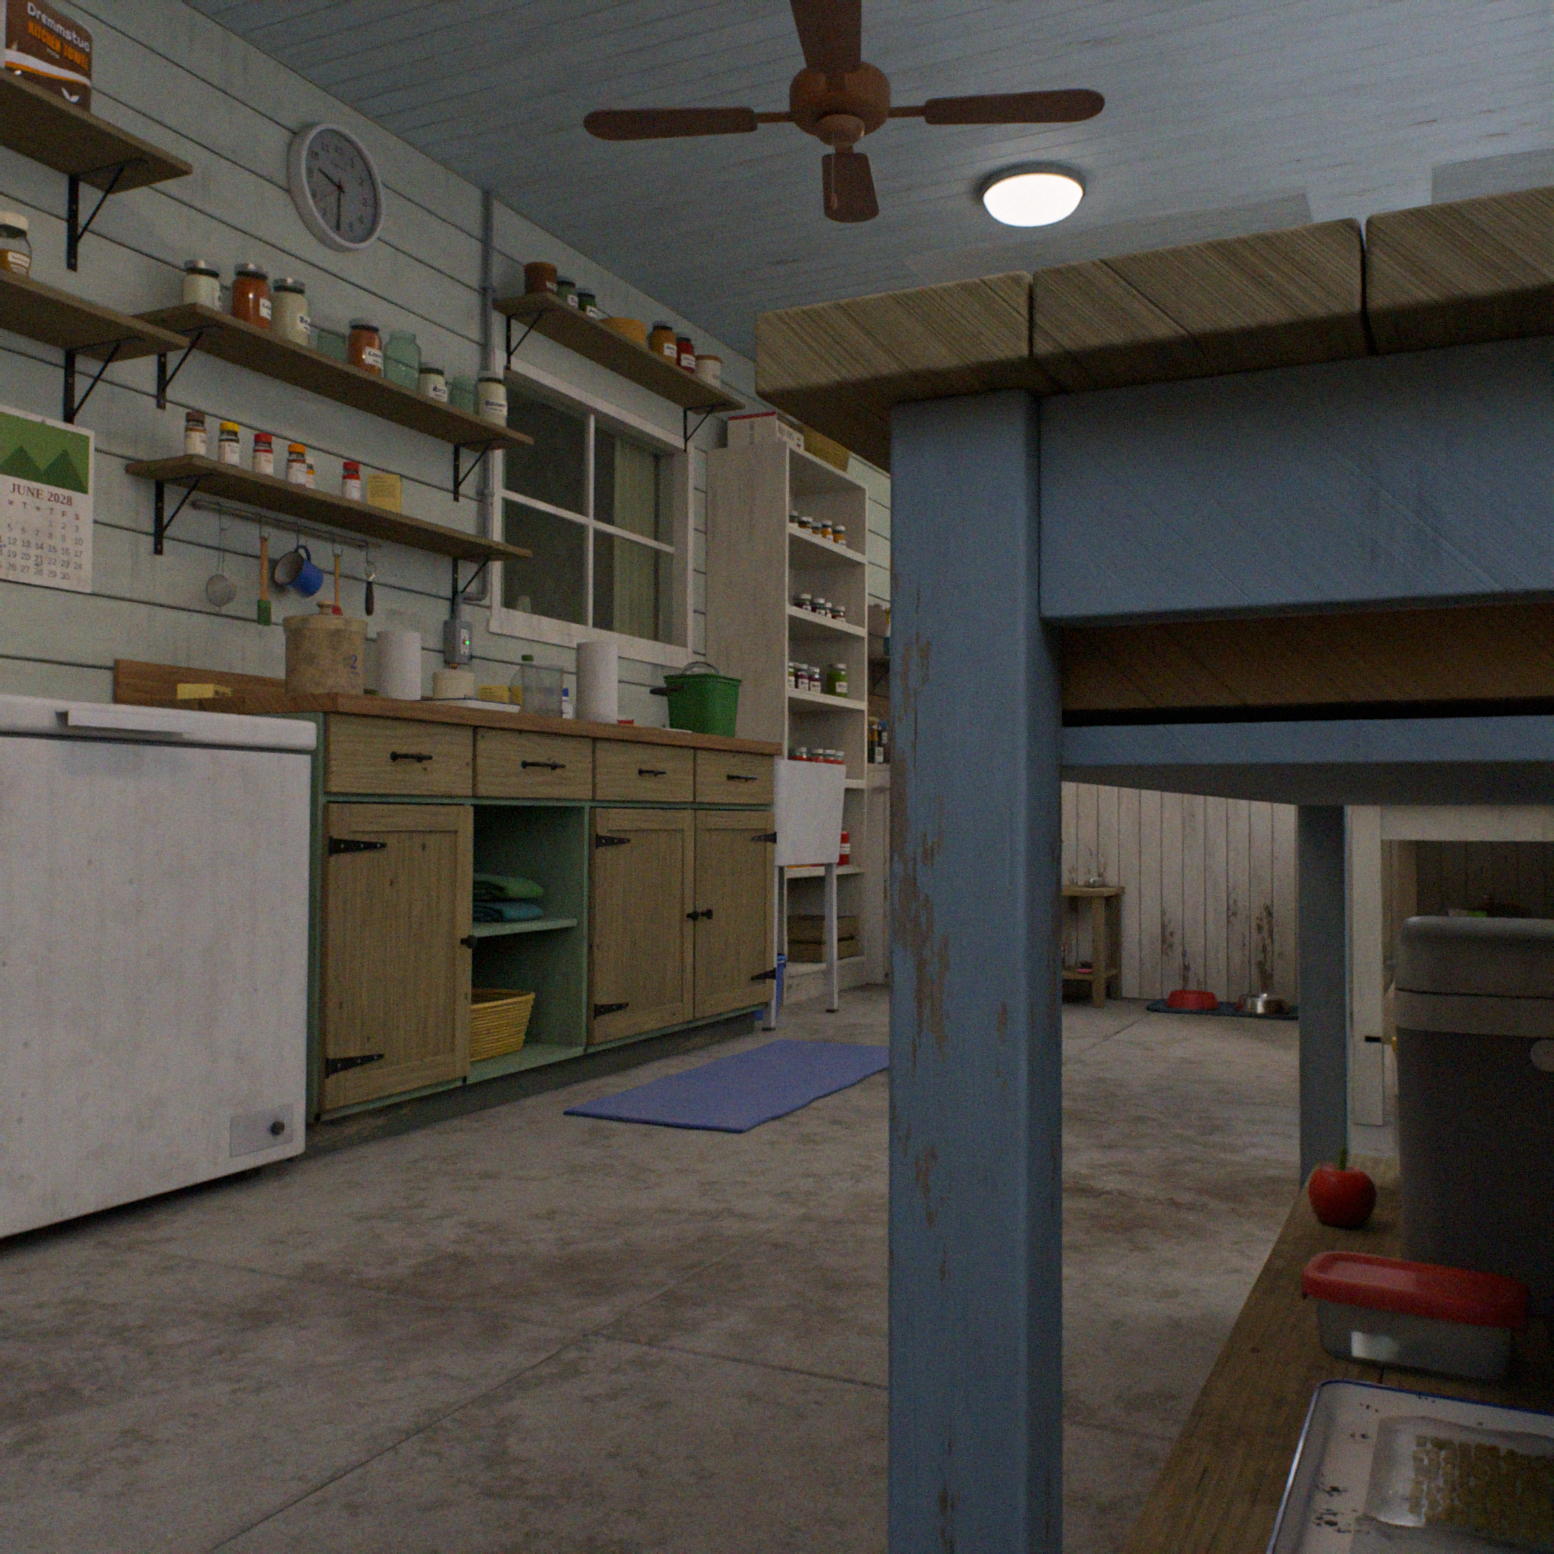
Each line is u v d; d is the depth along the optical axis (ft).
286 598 11.601
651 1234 7.717
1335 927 6.370
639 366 15.810
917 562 2.008
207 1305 6.557
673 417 17.202
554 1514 4.601
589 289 14.819
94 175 9.804
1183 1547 2.953
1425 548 1.786
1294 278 1.711
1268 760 1.989
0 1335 6.164
